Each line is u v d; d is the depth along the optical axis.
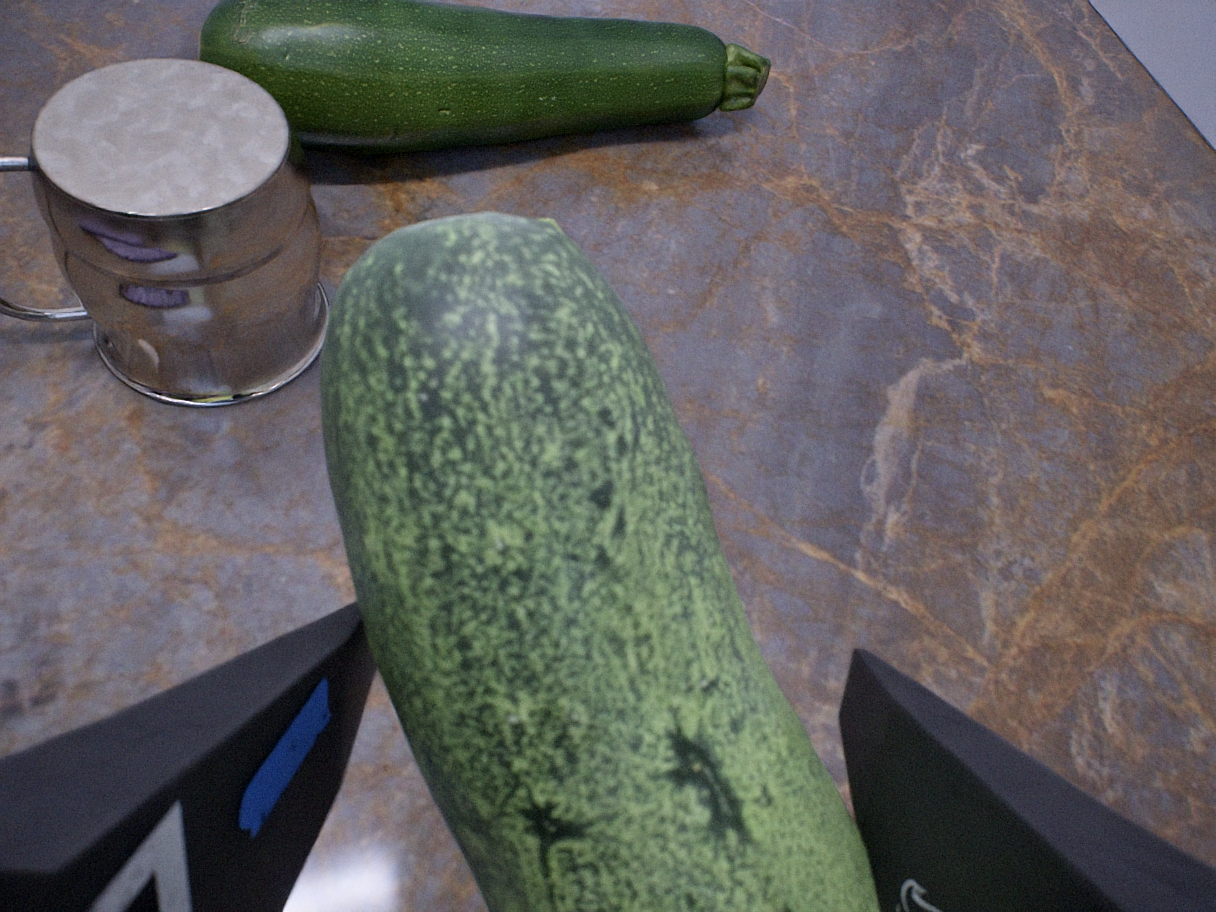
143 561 0.236
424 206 0.320
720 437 0.291
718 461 0.286
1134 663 0.275
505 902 0.092
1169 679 0.274
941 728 0.092
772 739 0.095
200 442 0.256
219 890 0.076
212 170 0.219
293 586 0.240
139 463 0.250
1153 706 0.268
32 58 0.323
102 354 0.263
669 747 0.088
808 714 0.247
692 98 0.347
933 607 0.272
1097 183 0.402
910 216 0.366
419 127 0.305
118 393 0.260
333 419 0.093
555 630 0.085
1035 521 0.297
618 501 0.089
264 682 0.084
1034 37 0.459
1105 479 0.312
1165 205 0.403
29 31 0.329
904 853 0.094
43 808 0.061
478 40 0.304
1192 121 0.442
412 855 0.211
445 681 0.087
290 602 0.237
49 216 0.215
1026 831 0.075
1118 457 0.318
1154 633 0.282
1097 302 0.360
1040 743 0.255
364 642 0.105
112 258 0.215
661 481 0.093
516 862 0.089
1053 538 0.294
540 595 0.085
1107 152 0.417
